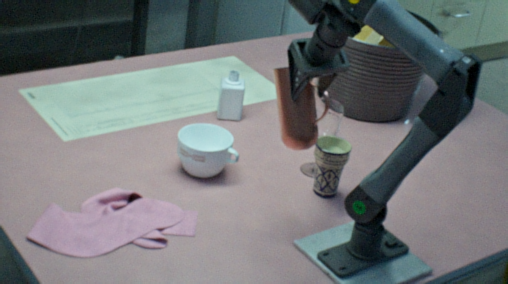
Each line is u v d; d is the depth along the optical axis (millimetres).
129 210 1648
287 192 1832
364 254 1610
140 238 1598
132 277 1502
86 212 1649
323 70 1571
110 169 1813
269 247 1642
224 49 2496
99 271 1504
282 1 3975
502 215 1876
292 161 1957
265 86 2304
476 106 2388
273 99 2239
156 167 1847
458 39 4886
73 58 4112
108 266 1520
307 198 1822
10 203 1649
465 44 4946
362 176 1941
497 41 5123
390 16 1441
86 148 1876
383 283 1573
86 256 1533
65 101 2060
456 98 1402
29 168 1770
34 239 1546
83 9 3740
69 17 4005
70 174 1772
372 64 2097
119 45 4238
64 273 1485
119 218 1631
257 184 1844
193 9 4321
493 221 1847
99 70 2245
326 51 1541
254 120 2114
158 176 1815
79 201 1689
